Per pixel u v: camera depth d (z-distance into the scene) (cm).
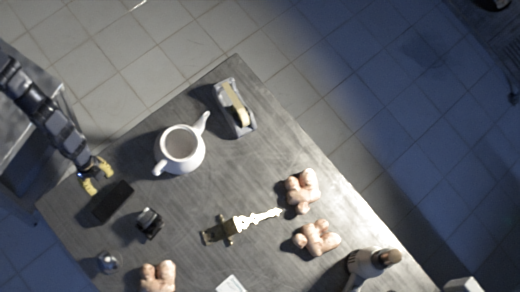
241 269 143.6
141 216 138.4
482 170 253.0
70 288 209.1
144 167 146.9
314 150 156.0
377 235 152.1
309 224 147.1
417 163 248.2
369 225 152.5
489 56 272.1
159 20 246.9
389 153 247.2
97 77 234.9
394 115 252.9
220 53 247.2
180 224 144.3
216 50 247.3
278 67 249.9
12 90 99.3
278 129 156.0
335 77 253.2
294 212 150.2
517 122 264.1
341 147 244.2
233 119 149.2
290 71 250.3
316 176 154.0
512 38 240.7
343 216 152.1
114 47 239.9
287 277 145.0
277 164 153.1
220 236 144.5
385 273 149.5
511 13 232.3
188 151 149.3
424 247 237.7
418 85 259.5
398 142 249.5
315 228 146.4
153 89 237.5
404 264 151.0
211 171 149.6
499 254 242.7
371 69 257.5
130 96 235.0
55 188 141.3
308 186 149.1
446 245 239.6
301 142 156.0
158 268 137.1
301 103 246.8
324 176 154.3
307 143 156.2
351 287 140.6
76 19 240.7
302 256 147.2
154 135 149.7
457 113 259.1
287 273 145.2
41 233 213.0
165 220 143.9
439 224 241.8
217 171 149.8
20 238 210.9
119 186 141.2
